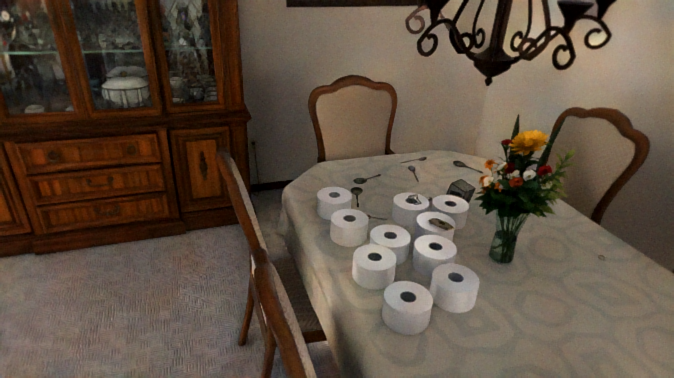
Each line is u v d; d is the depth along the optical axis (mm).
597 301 1443
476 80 3722
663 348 1288
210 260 2805
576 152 2195
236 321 2370
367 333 1283
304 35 3133
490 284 1495
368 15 3203
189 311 2424
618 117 2052
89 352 2180
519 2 3335
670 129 2425
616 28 2645
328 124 2498
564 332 1324
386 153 2663
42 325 2322
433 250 1517
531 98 3327
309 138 3512
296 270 1979
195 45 2614
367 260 1458
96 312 2405
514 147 1575
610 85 2719
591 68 2827
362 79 2513
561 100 3071
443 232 1618
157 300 2491
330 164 2230
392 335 1290
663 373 1214
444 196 1841
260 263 1109
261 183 3564
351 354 1247
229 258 2827
